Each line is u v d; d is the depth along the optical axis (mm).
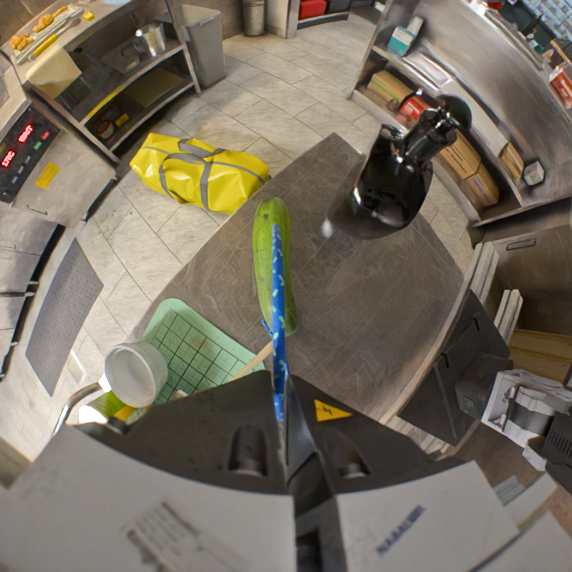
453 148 1001
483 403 179
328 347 290
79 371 1068
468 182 1144
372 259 298
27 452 922
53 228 928
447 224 1279
